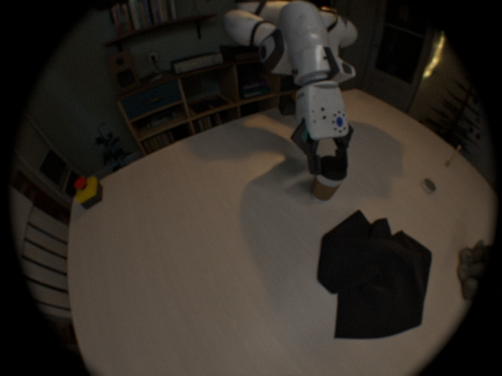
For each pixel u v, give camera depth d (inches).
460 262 9.49
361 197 15.47
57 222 20.25
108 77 38.59
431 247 11.29
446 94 41.28
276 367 7.59
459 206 13.57
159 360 7.55
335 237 12.90
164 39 40.56
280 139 21.74
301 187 16.54
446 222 12.59
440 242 11.38
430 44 37.50
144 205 15.78
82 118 40.90
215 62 42.16
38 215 15.96
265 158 19.41
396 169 17.87
